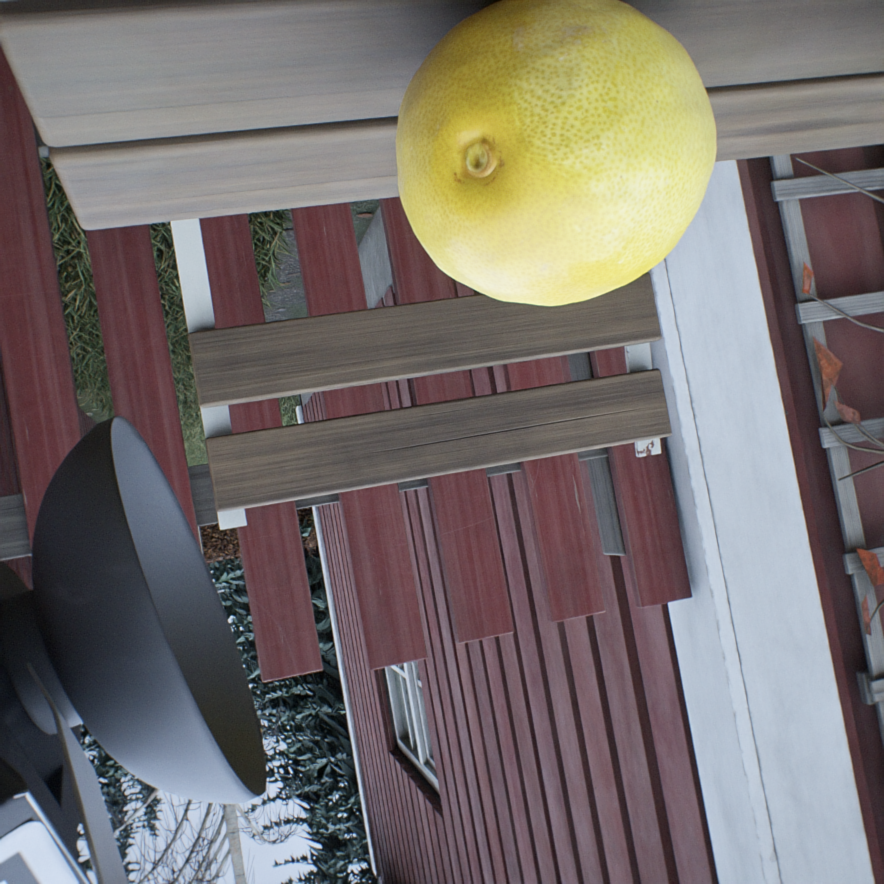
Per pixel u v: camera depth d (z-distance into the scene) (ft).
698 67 0.878
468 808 10.392
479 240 0.628
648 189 0.614
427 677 11.537
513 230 0.614
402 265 4.288
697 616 4.465
